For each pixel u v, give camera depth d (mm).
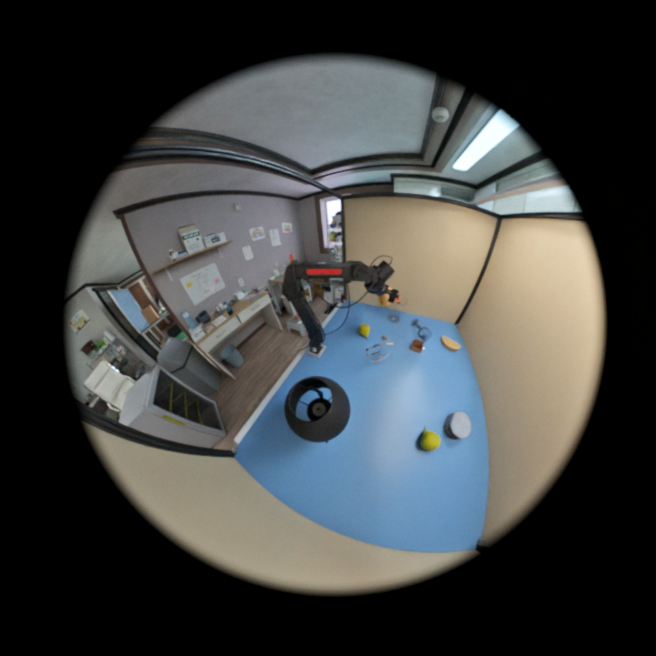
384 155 606
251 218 1279
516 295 223
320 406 312
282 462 265
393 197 459
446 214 388
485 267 410
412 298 790
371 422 369
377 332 732
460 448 213
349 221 648
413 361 549
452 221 393
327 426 203
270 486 194
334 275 384
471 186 549
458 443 229
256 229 1427
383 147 499
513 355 216
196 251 742
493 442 156
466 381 402
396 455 265
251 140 286
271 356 1587
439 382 438
